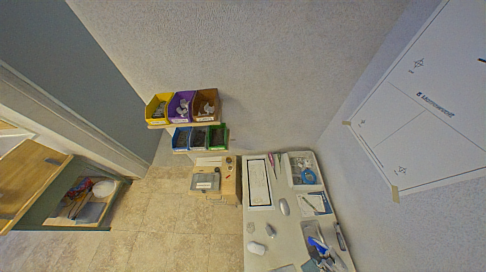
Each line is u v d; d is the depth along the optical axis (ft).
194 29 1.464
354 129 2.146
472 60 0.885
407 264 1.367
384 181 1.656
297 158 3.369
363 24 1.412
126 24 1.385
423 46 1.167
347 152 2.346
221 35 1.524
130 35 1.474
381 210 1.697
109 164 4.580
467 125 0.934
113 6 1.253
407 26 1.282
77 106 3.397
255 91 2.189
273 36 1.538
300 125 2.910
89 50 3.881
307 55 1.714
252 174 3.253
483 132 0.859
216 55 1.713
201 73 1.913
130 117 5.347
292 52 1.687
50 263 3.932
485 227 0.856
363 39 1.537
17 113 2.427
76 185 5.135
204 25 1.436
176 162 6.336
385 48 1.536
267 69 1.881
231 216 4.688
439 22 1.039
